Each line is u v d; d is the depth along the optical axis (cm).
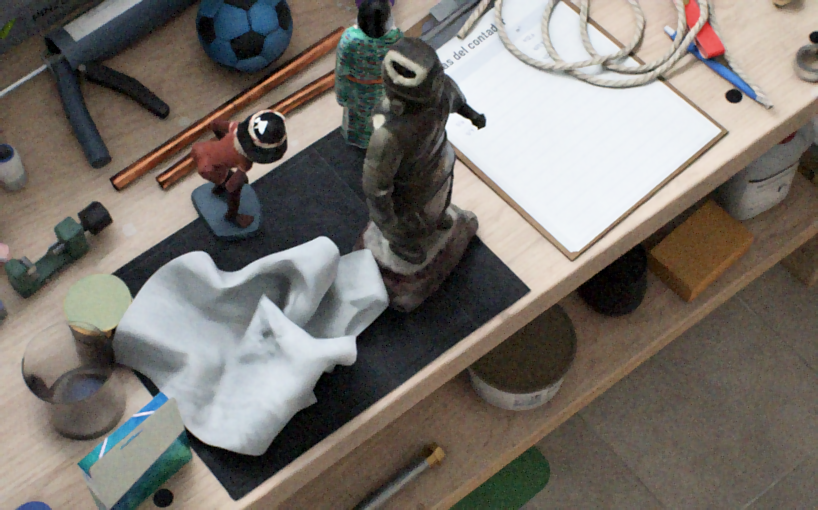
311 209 161.3
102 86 168.7
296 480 150.0
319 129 166.2
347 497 213.7
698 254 226.1
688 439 244.0
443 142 140.9
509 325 157.4
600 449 243.2
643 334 225.2
